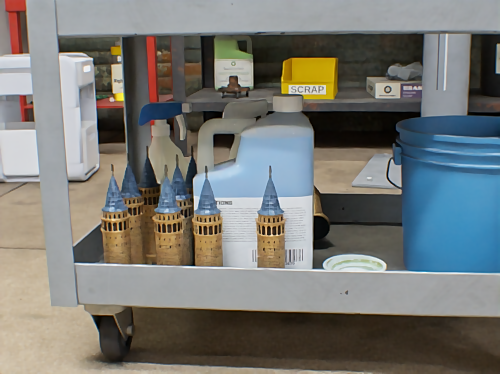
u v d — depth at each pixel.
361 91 3.136
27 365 1.099
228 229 1.028
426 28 0.867
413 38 3.297
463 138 0.972
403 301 0.955
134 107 1.394
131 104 1.393
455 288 0.942
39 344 1.172
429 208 1.038
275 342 1.173
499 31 0.859
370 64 3.348
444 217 1.023
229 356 1.125
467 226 1.010
